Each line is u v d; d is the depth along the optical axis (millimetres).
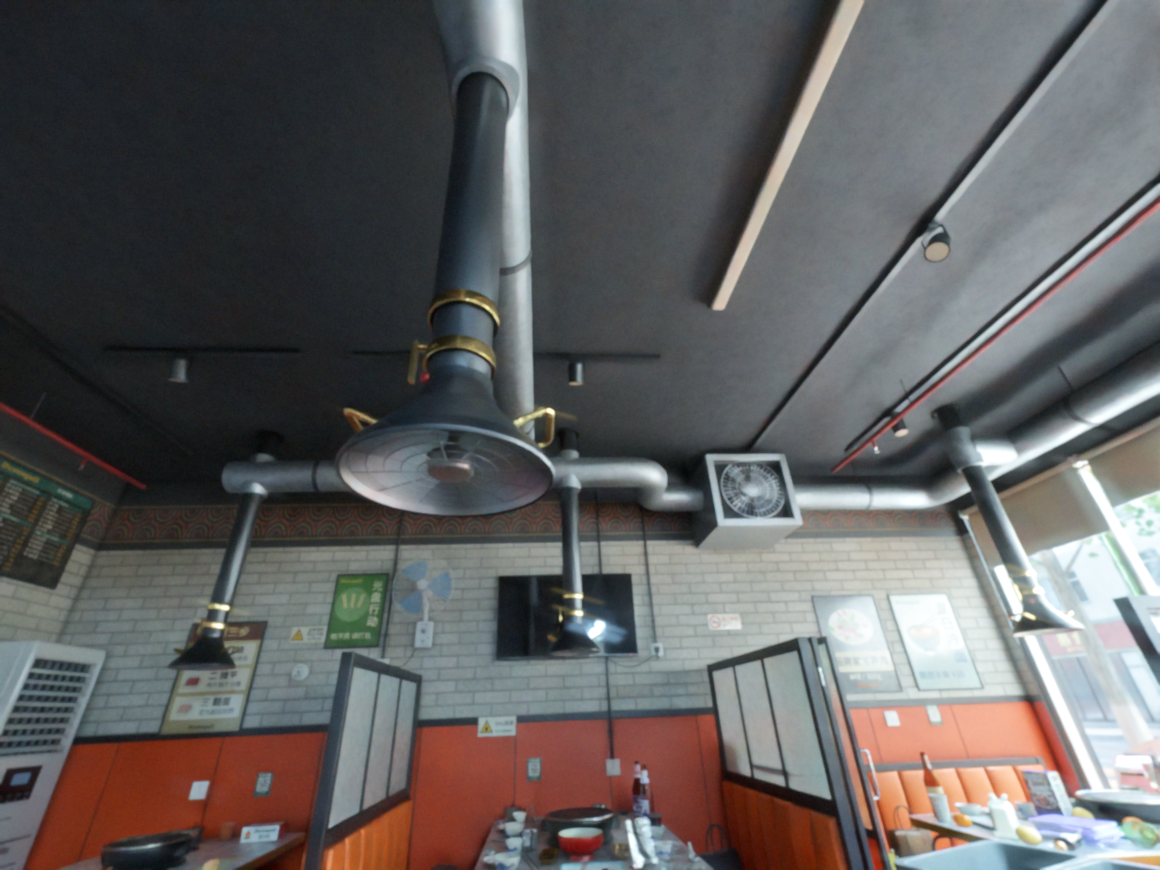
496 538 3851
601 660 3489
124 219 1913
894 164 1835
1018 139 1774
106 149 1684
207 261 2096
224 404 3018
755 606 3740
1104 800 2327
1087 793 2492
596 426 3418
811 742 2182
